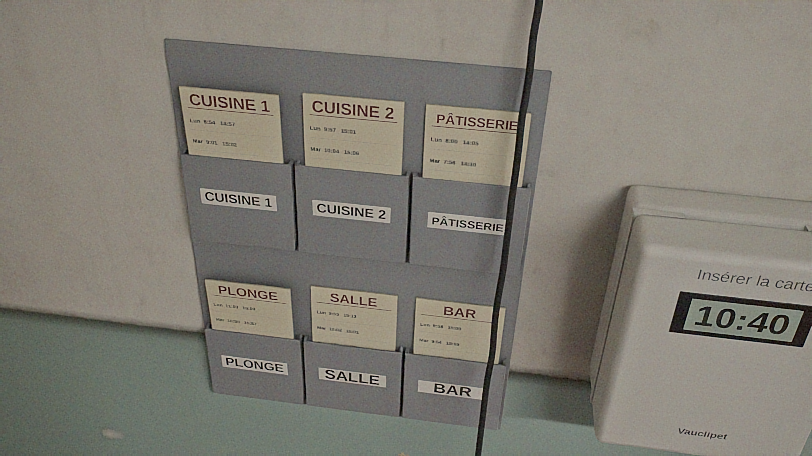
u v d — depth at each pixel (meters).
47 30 0.654
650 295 0.588
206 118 0.662
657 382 0.633
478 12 0.593
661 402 0.644
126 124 0.692
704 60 0.588
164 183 0.721
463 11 0.595
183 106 0.658
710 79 0.595
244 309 0.772
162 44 0.646
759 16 0.565
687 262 0.568
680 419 0.651
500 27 0.597
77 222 0.761
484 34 0.602
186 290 0.788
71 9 0.640
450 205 0.672
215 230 0.723
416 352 0.778
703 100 0.605
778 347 0.597
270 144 0.667
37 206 0.757
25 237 0.781
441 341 0.766
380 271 0.735
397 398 0.806
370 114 0.646
